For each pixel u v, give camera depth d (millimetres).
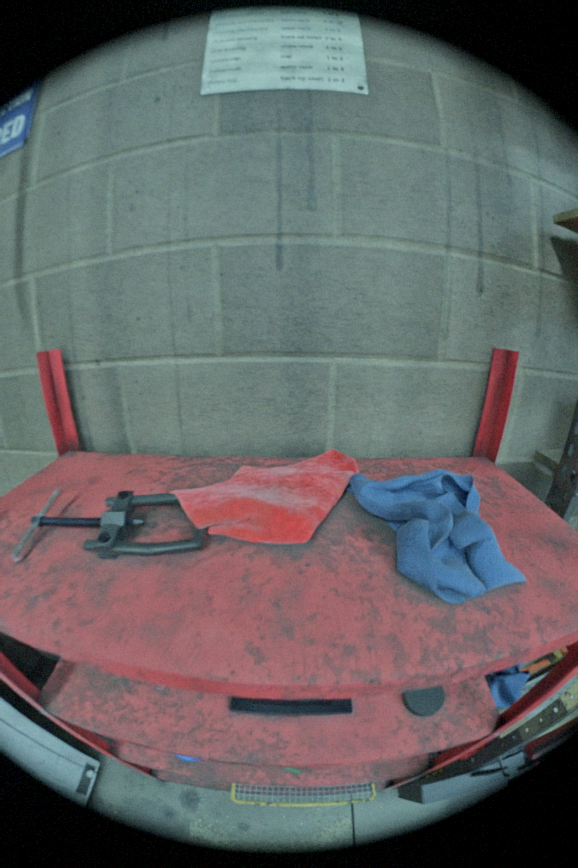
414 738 318
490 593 226
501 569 224
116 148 363
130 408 541
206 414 540
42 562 260
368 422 532
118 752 471
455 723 325
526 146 312
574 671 198
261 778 458
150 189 397
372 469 486
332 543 317
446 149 347
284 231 423
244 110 342
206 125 353
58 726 739
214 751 317
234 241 434
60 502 375
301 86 317
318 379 508
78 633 190
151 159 376
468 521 265
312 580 266
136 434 561
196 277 454
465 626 198
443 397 508
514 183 350
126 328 487
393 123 337
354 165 375
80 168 376
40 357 462
